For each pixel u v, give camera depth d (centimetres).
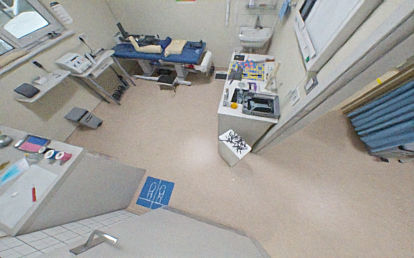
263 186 141.7
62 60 150.7
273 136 107.7
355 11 42.3
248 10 164.4
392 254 106.7
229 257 65.7
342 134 169.4
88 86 191.1
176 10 185.1
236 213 129.8
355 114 157.3
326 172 145.3
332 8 54.1
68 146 83.5
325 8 59.1
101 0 191.3
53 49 152.4
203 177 150.9
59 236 67.2
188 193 142.6
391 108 122.5
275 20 166.5
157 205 137.7
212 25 191.1
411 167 142.2
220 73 252.3
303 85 74.9
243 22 177.5
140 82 257.8
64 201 76.9
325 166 148.9
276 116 99.1
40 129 155.3
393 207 123.9
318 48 58.7
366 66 43.3
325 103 61.2
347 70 46.8
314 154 157.3
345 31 47.3
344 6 47.3
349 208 125.9
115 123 203.8
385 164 145.7
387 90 132.8
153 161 165.4
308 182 140.9
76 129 193.7
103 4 195.1
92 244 46.8
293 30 106.9
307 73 69.0
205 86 238.6
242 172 151.2
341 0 49.5
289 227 121.1
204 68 195.9
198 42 208.4
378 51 38.8
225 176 149.9
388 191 131.4
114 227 63.6
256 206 132.0
